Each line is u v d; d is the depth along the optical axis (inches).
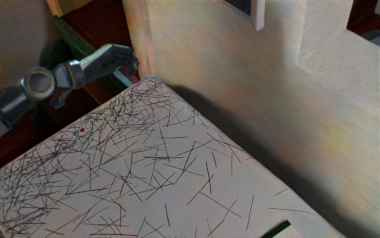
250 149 45.92
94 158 42.04
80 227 37.51
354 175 33.84
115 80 63.40
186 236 36.22
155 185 39.59
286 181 43.48
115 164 41.40
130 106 45.99
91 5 73.72
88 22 70.78
